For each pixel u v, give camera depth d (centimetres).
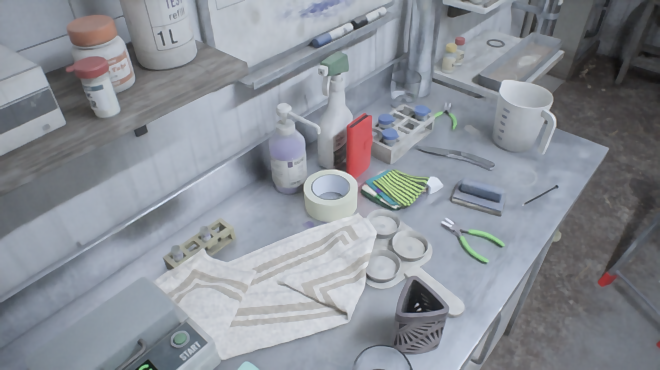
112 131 53.4
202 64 64.3
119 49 56.1
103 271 84.4
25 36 59.5
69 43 64.1
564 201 100.4
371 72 127.6
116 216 83.1
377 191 100.1
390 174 104.7
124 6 57.9
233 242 92.4
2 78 46.3
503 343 172.2
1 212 66.9
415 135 119.0
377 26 108.8
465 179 99.3
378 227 94.4
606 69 337.2
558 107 297.5
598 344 171.1
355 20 105.6
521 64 153.2
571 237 212.1
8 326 74.0
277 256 89.1
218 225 92.2
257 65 91.8
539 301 186.0
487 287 83.5
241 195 102.9
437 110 128.8
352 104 124.3
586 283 192.4
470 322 78.1
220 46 82.8
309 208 96.6
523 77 140.0
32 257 73.7
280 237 93.3
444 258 88.7
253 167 104.4
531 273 150.4
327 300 79.8
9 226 68.7
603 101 302.9
